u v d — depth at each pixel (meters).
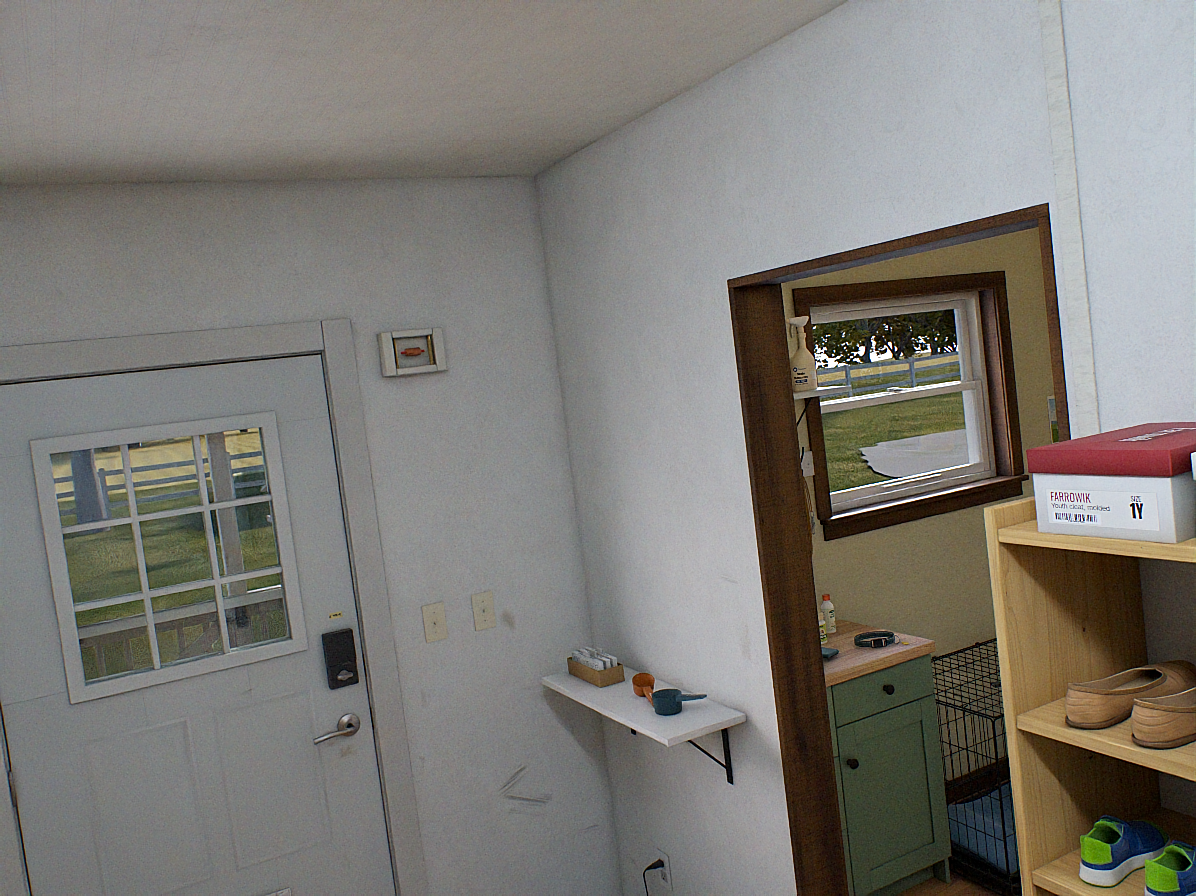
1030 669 1.471
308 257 2.932
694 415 2.639
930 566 4.080
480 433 3.178
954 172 1.803
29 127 2.131
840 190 2.059
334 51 1.900
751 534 2.489
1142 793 1.590
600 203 2.918
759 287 2.451
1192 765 1.231
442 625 3.111
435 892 3.102
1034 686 1.475
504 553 3.214
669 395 2.732
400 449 3.057
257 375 2.866
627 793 3.281
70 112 2.066
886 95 1.917
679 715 2.658
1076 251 1.607
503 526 3.213
